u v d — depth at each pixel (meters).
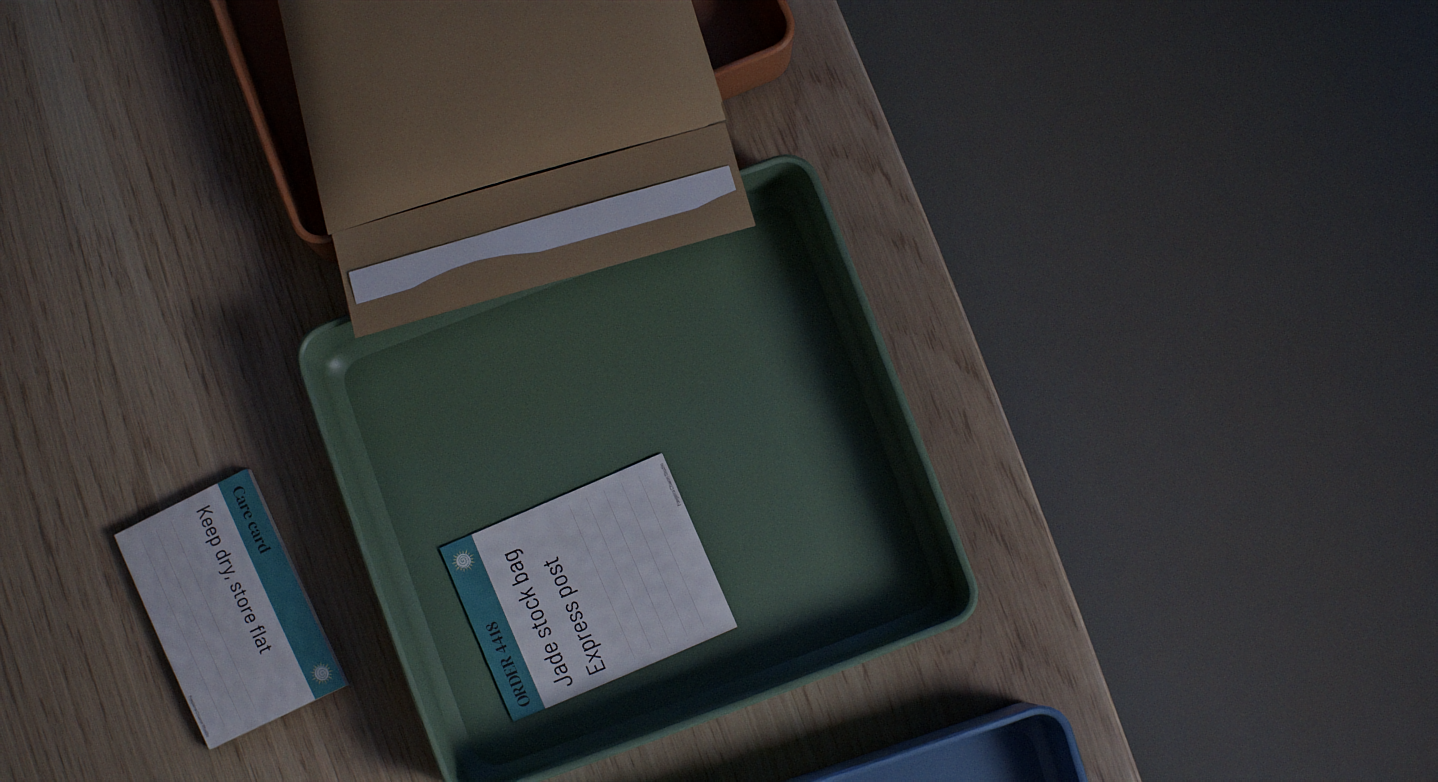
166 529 0.652
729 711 0.607
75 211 0.678
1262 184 1.597
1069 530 1.551
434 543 0.654
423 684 0.626
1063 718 0.605
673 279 0.668
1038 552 0.654
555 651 0.646
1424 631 1.532
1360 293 1.581
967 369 0.664
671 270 0.668
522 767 0.640
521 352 0.664
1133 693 1.529
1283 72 1.613
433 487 0.657
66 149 0.682
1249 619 1.537
